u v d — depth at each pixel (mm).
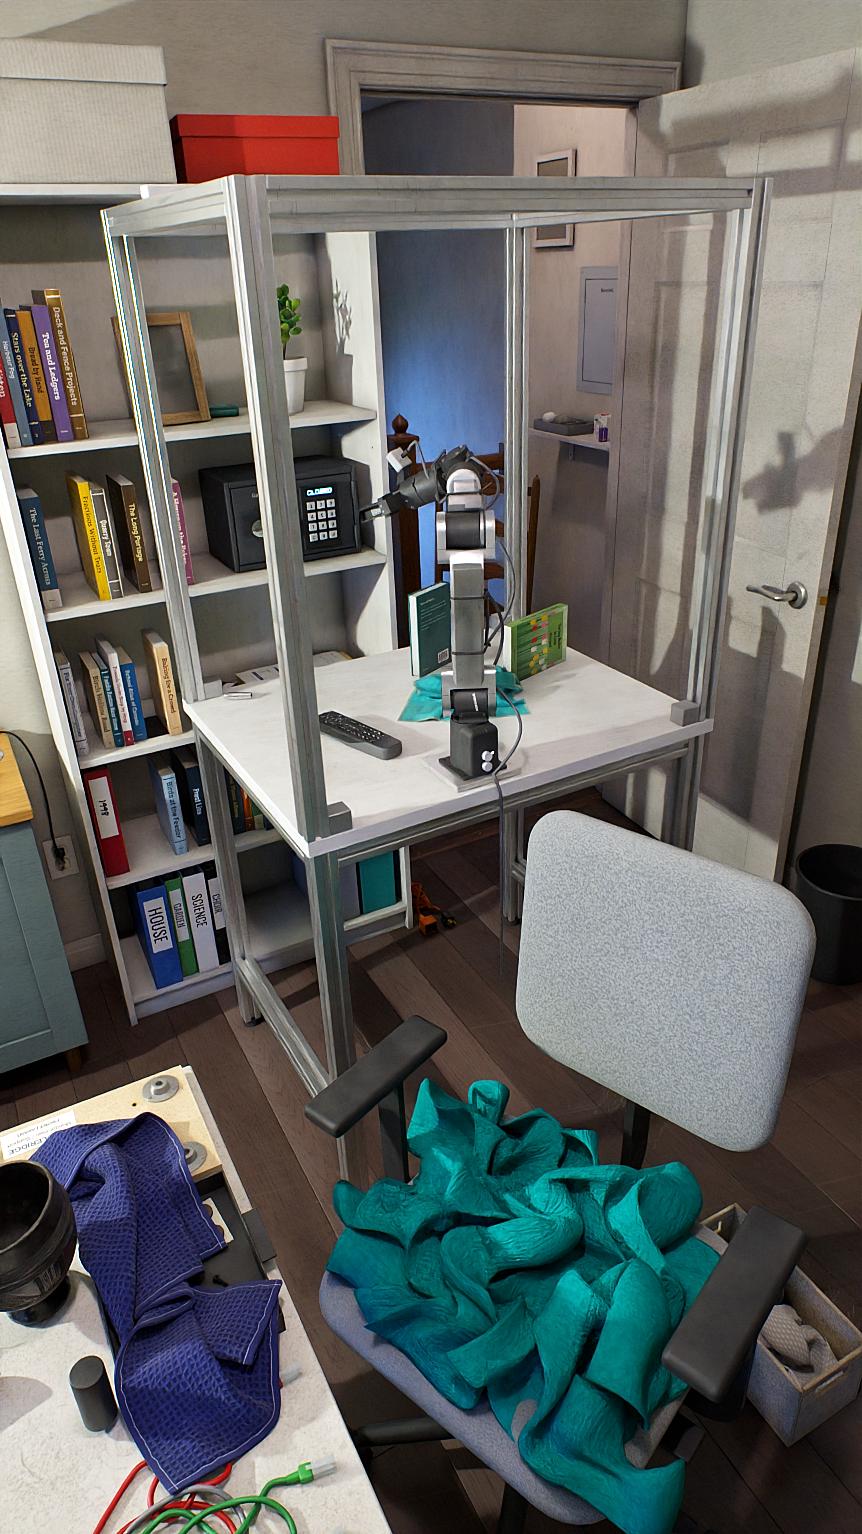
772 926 1179
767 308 2226
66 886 2550
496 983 2543
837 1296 1753
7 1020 2124
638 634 2970
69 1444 920
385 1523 854
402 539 3954
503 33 2226
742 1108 1282
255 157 1839
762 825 2653
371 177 1171
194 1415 927
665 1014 1321
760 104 2111
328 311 2213
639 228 2541
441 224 1884
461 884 2952
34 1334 1017
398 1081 1369
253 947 2583
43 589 1965
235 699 2023
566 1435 1089
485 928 2753
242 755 1794
